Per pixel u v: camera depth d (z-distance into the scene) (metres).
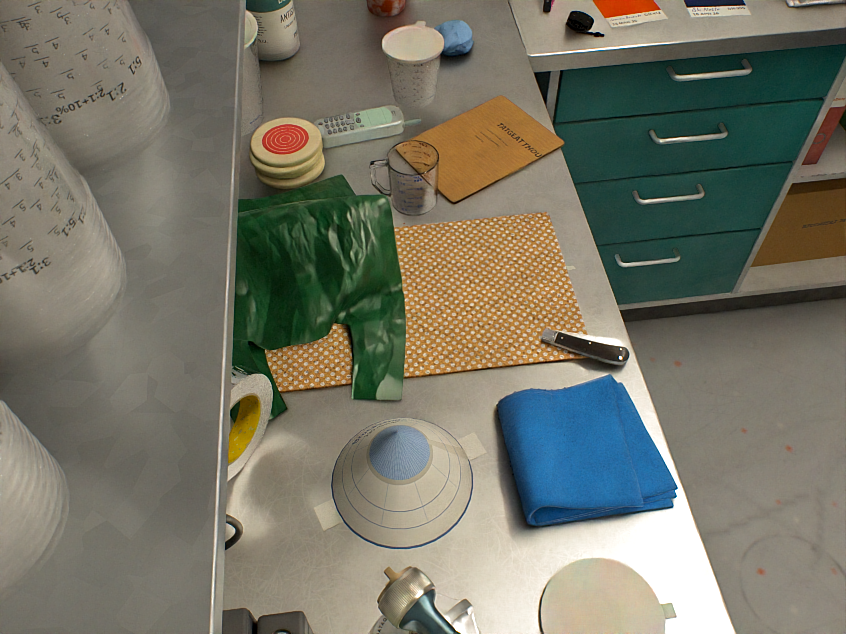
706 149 1.514
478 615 0.701
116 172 0.492
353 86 1.205
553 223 1.009
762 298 2.013
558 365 0.870
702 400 1.872
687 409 1.857
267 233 0.889
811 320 2.015
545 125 1.135
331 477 0.790
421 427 0.773
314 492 0.780
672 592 0.710
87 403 0.384
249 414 0.795
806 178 1.656
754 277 1.955
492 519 0.758
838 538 1.651
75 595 0.325
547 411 0.798
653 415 0.827
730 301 2.006
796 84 1.410
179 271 0.438
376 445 0.729
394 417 0.832
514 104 1.161
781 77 1.393
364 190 1.057
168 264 0.441
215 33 0.589
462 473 0.772
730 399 1.872
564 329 0.896
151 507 0.349
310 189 1.043
